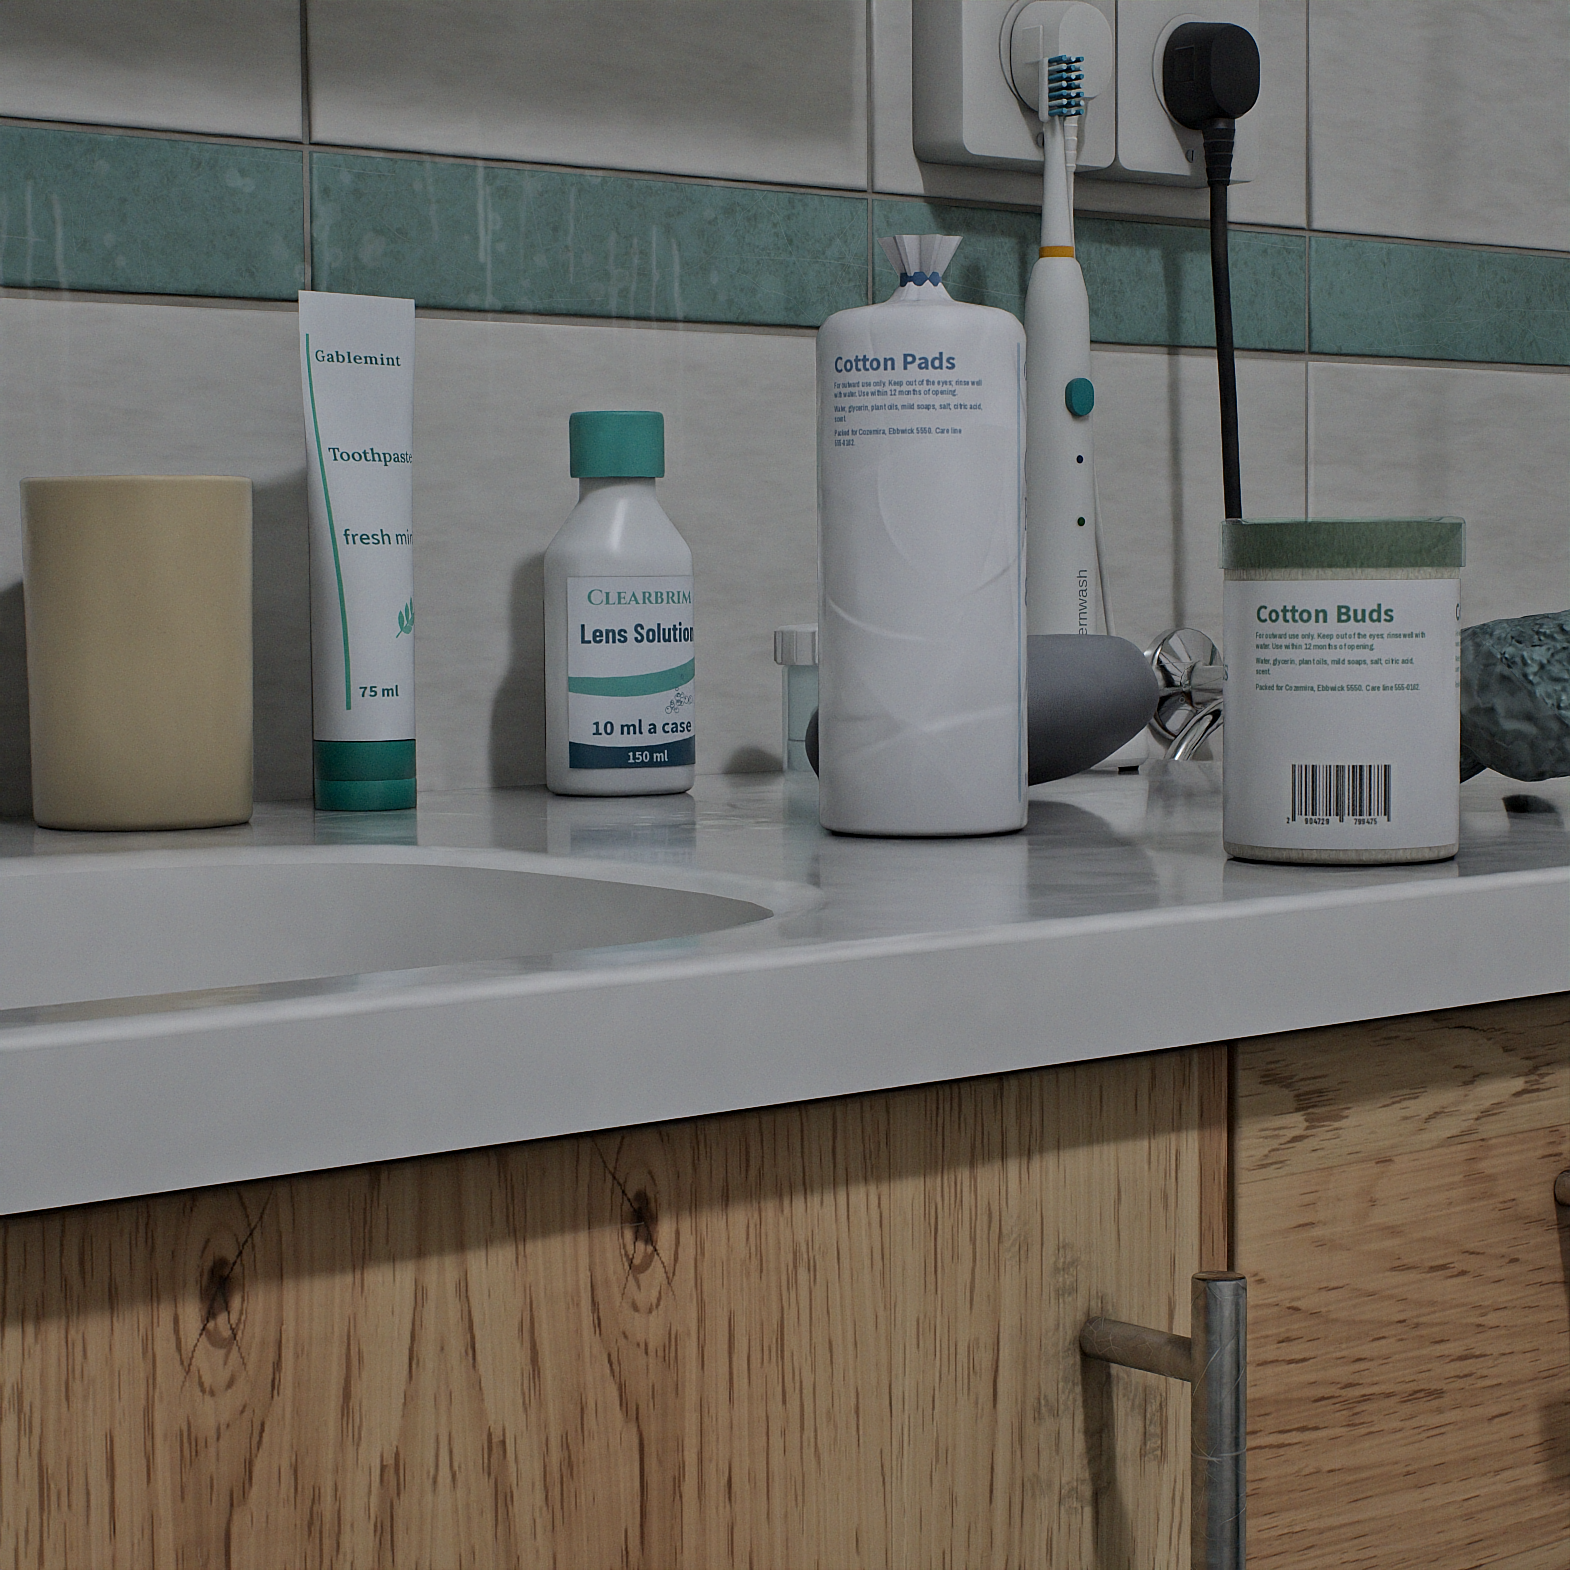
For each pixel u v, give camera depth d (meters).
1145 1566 0.766
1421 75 1.488
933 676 0.937
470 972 0.643
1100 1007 0.728
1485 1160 0.839
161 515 0.985
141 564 0.985
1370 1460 0.816
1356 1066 0.805
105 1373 0.591
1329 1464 0.806
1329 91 1.449
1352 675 0.842
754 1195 0.685
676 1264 0.673
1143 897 0.776
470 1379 0.642
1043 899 0.773
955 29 1.273
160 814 0.992
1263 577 0.851
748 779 1.209
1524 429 1.547
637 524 1.123
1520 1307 0.851
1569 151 1.559
